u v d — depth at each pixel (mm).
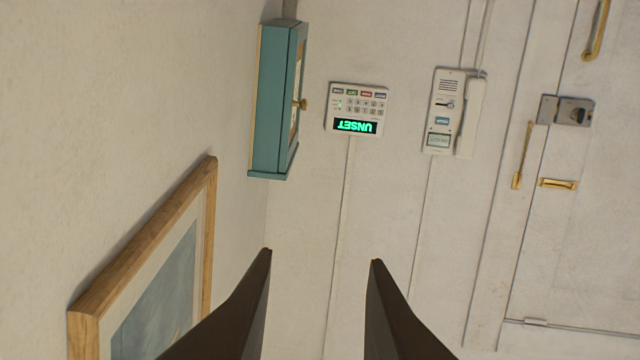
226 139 957
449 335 1753
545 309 1707
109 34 447
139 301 581
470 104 1481
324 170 1618
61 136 389
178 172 689
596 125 1545
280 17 1466
